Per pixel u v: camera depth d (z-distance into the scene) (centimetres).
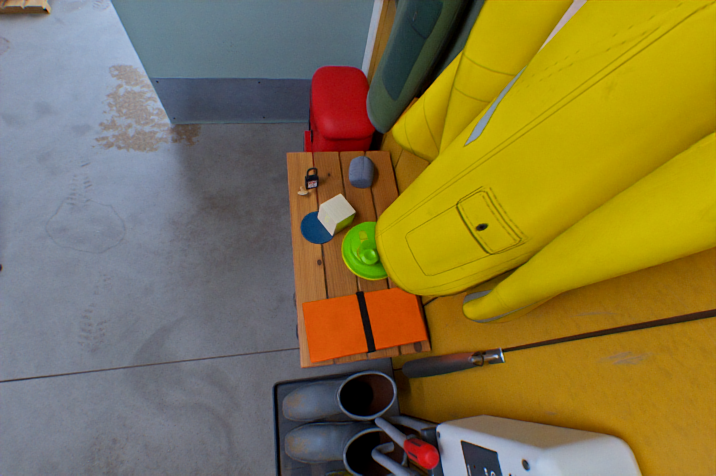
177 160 145.8
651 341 31.9
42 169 135.7
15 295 115.6
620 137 19.3
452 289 39.1
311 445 101.8
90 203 132.7
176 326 118.9
